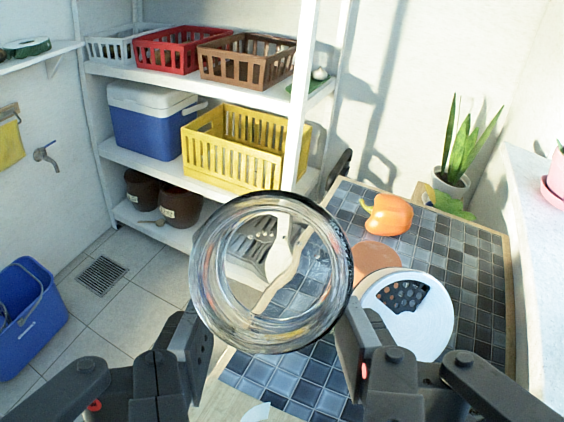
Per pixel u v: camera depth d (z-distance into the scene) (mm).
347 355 109
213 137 1157
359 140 1319
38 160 1185
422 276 145
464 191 1043
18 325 1003
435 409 79
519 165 550
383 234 652
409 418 58
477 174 1181
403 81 1118
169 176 1322
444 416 79
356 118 1273
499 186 914
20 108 1028
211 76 1022
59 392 66
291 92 957
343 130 1323
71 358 1163
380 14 1017
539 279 332
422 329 143
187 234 1614
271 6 1147
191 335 99
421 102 1132
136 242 1699
